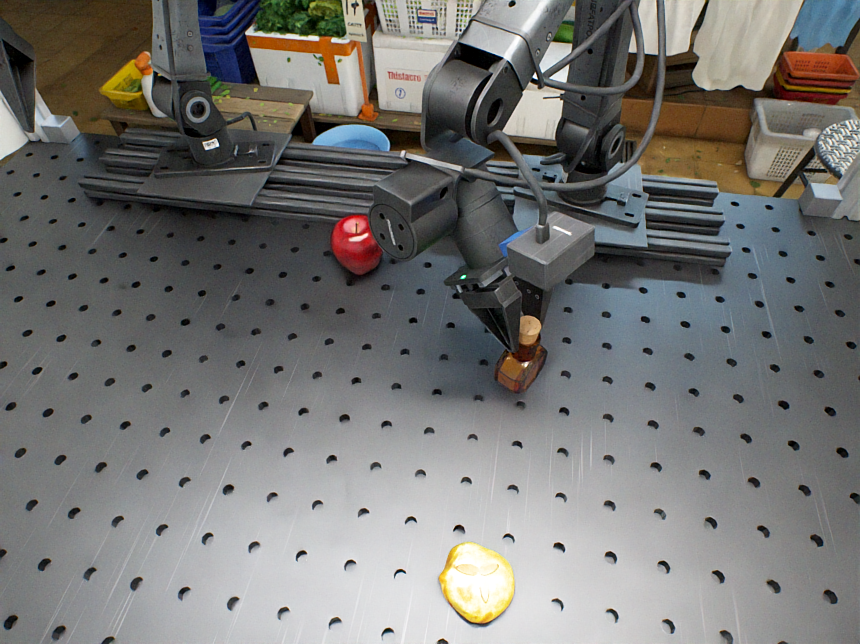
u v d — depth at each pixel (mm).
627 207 805
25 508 592
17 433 648
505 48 450
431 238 492
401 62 2071
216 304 766
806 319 729
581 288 771
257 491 599
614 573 540
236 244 841
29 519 585
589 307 749
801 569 539
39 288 792
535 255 467
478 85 453
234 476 610
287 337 728
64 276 806
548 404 658
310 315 751
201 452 628
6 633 518
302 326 739
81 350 722
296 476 608
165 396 676
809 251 807
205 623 520
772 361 689
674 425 637
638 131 2351
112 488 604
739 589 529
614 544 557
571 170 724
